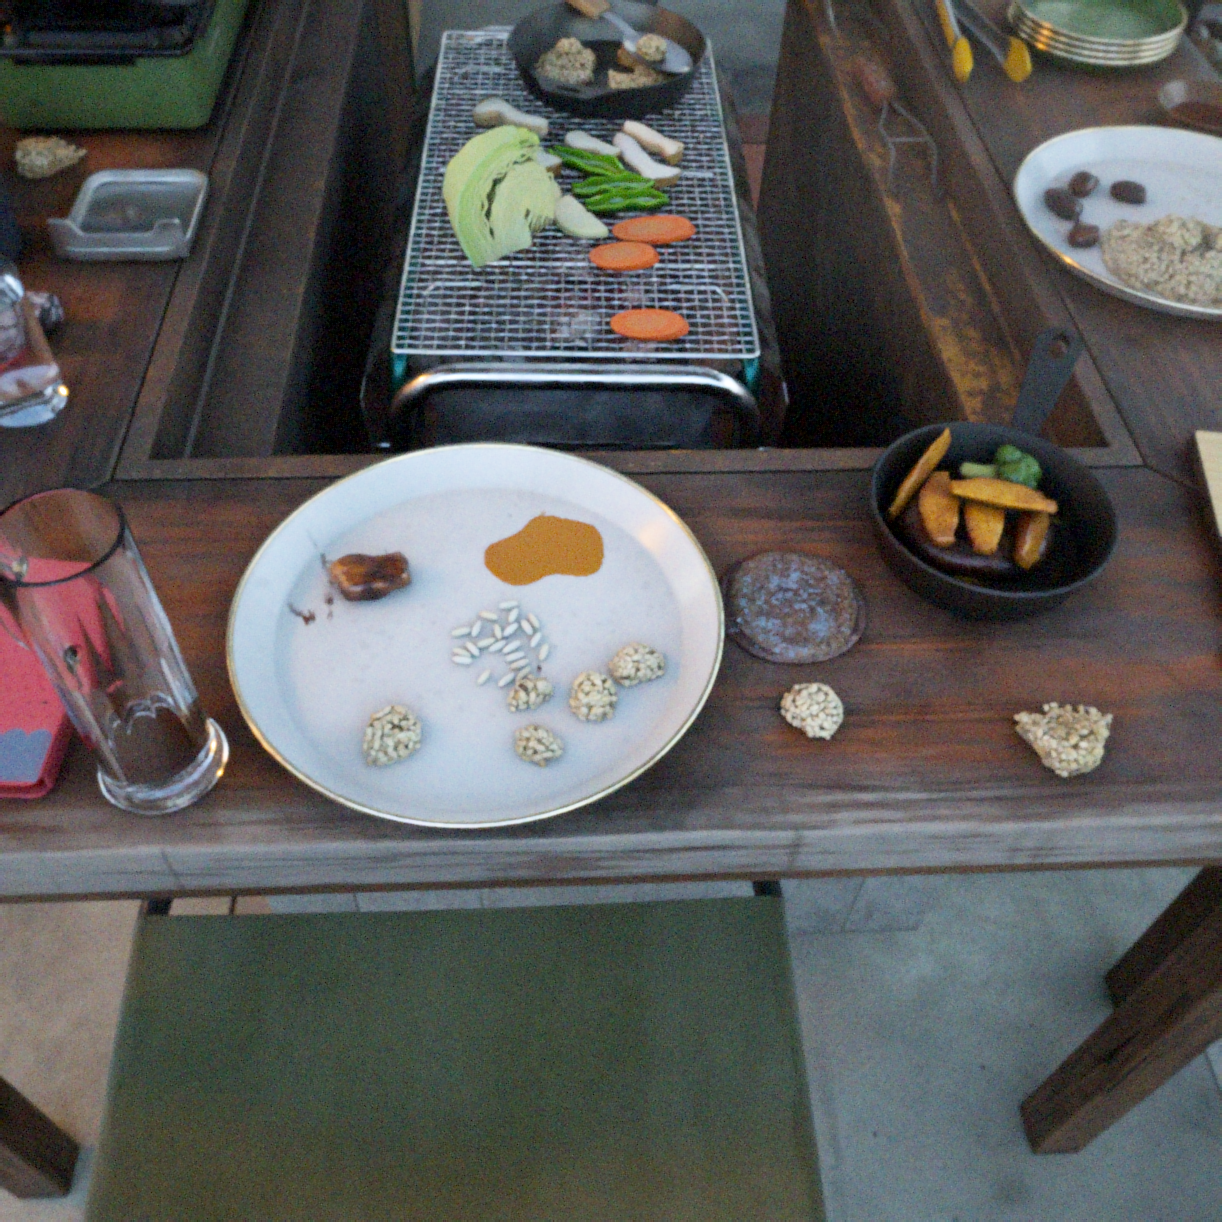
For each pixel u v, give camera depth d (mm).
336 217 1149
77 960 1281
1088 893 1365
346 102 1224
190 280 888
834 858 619
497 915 870
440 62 1243
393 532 717
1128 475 774
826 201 1310
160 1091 791
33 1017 1240
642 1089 811
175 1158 772
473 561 704
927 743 633
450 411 987
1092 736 623
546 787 603
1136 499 760
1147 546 733
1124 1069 982
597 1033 831
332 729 623
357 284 1275
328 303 1095
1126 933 1334
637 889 1209
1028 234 965
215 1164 773
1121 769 625
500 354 928
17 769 590
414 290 989
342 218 1184
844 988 1283
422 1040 827
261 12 1194
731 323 996
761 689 653
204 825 589
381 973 848
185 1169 769
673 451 858
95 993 1258
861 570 713
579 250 1144
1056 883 1372
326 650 657
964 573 699
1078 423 839
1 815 590
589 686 628
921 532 705
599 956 857
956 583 659
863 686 656
